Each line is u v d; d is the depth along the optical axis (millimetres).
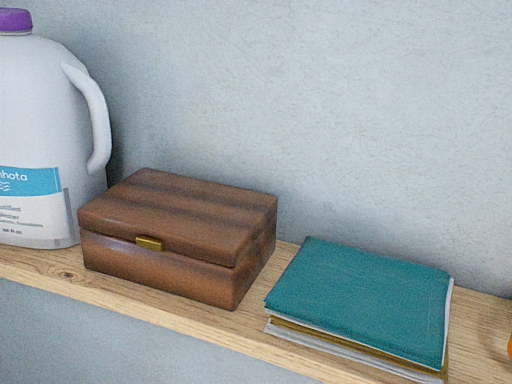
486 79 447
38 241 561
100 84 611
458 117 468
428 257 538
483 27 432
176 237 469
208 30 527
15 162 519
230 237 467
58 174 529
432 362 407
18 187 532
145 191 547
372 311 456
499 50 434
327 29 480
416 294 481
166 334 757
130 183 563
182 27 538
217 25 521
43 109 496
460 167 486
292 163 554
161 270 495
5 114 496
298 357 437
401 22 453
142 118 608
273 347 444
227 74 540
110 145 550
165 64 565
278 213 589
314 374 437
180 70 560
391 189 522
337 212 558
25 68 490
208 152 592
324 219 568
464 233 512
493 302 514
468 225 507
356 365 430
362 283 492
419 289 488
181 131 594
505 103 449
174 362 776
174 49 552
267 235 536
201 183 569
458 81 455
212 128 575
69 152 529
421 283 497
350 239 566
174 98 579
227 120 563
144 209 511
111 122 629
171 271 490
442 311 460
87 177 564
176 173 624
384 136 501
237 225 488
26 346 910
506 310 505
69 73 515
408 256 546
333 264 519
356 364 431
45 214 545
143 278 510
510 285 517
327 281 493
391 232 542
